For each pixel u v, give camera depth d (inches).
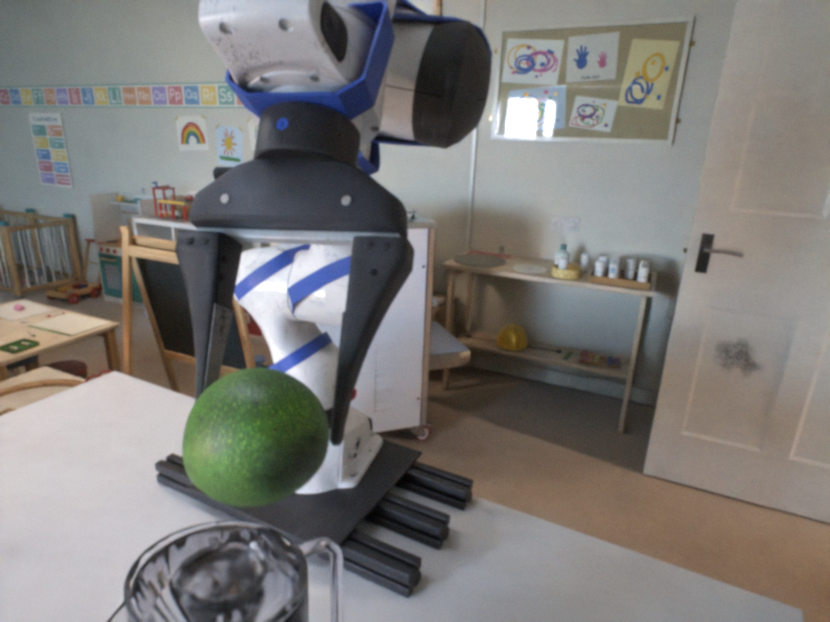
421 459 95.01
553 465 94.37
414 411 96.32
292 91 12.13
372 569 30.07
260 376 10.14
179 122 155.18
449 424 106.79
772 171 72.74
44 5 166.52
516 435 103.54
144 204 157.53
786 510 83.59
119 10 153.67
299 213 11.87
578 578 30.69
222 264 12.57
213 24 10.42
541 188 115.08
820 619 65.23
